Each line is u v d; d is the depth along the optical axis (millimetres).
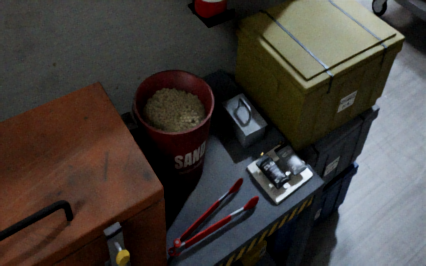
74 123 738
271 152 996
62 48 885
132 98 1082
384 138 1804
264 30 1072
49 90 918
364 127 1270
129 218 652
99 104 773
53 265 594
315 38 1063
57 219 612
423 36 2347
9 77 845
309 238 1460
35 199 631
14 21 794
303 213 1021
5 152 686
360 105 1169
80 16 874
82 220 613
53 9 830
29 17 808
